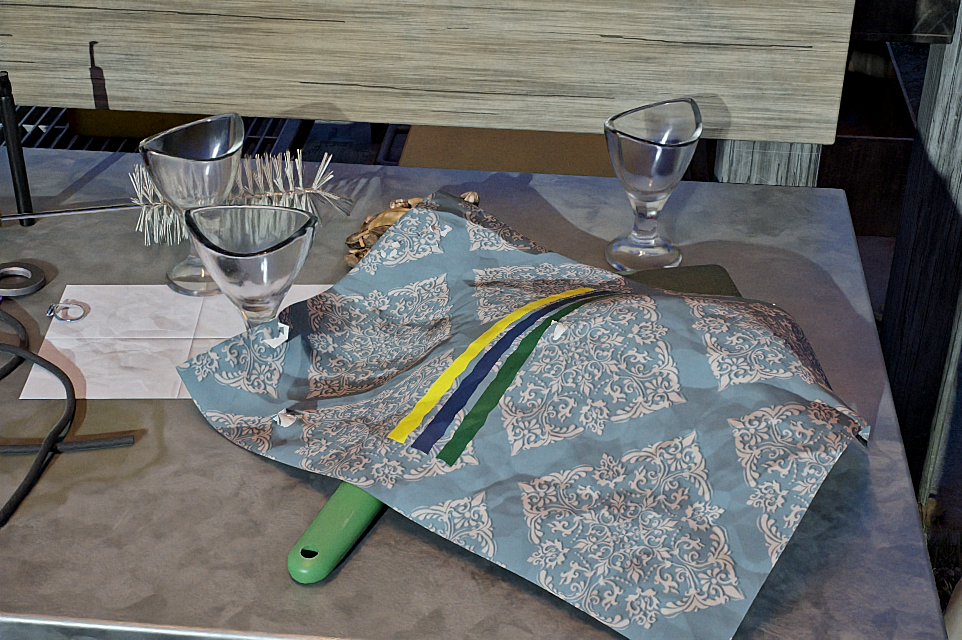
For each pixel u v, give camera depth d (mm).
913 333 1985
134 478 799
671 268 926
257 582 731
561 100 1056
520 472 757
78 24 1062
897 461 816
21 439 827
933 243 1912
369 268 943
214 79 1074
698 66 1032
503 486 754
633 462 747
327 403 849
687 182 1094
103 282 970
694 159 2167
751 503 714
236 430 831
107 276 976
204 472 804
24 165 1011
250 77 1070
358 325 911
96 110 1960
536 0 1019
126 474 802
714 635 685
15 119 991
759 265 993
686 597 695
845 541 760
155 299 951
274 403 853
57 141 1977
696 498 725
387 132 2103
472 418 782
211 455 816
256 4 1040
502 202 1066
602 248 1011
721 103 1045
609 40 1029
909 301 1960
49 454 816
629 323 790
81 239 1017
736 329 782
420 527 767
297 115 1082
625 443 754
